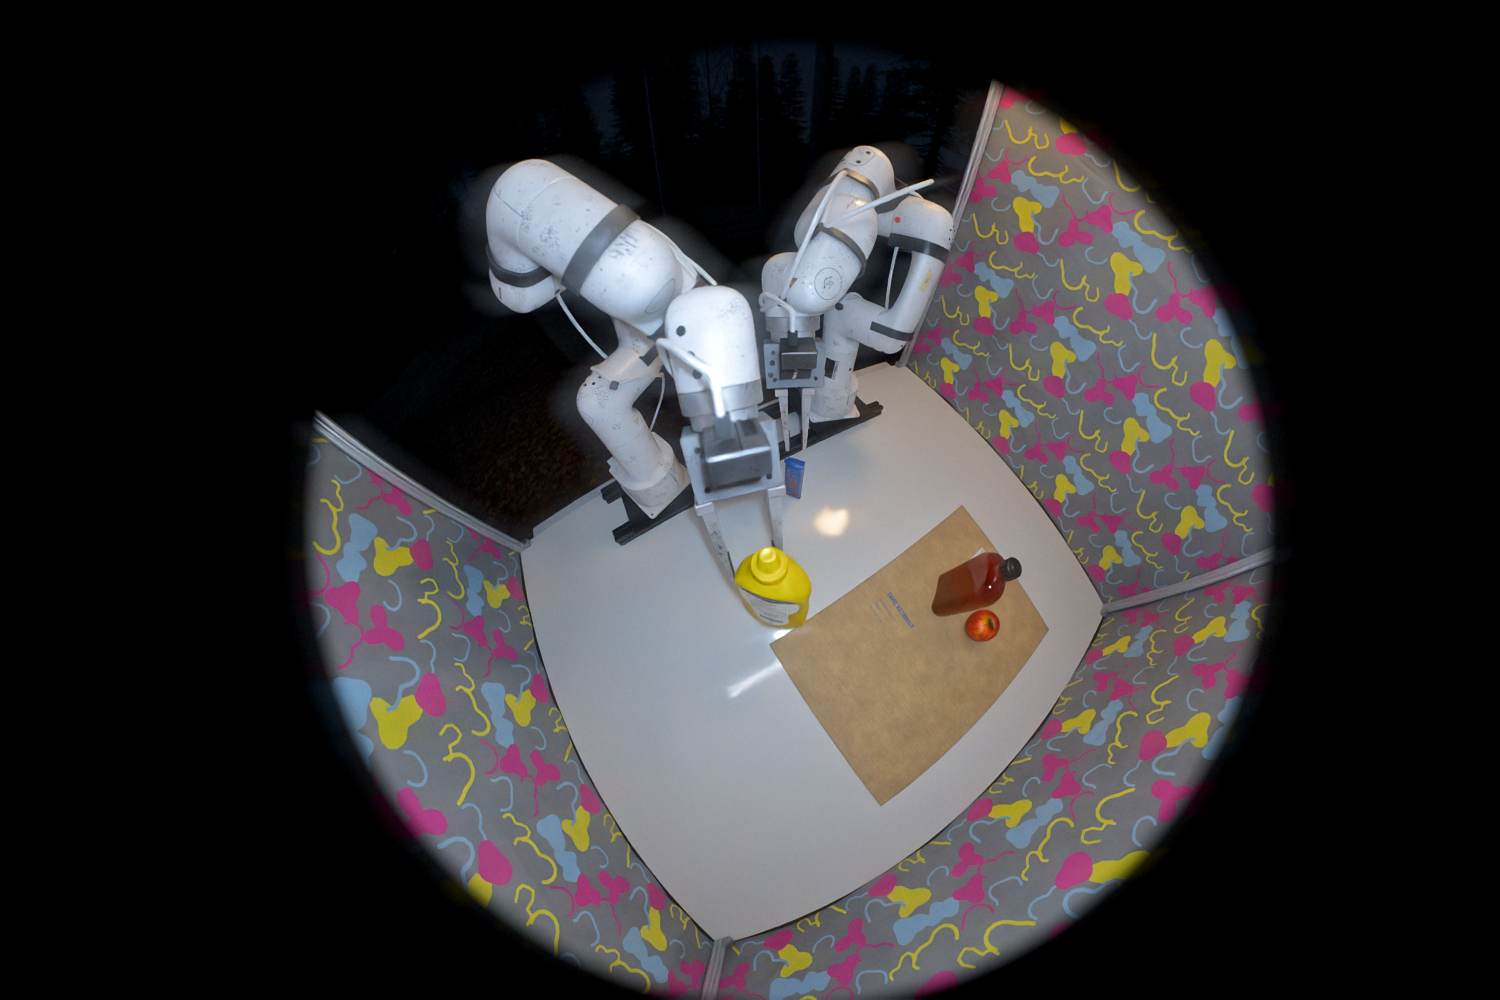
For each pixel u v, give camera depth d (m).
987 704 0.428
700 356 0.185
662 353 0.192
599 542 0.544
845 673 0.460
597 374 0.309
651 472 0.478
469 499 1.516
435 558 0.268
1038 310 0.384
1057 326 0.370
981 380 0.619
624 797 0.341
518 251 0.115
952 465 0.660
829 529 0.575
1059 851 0.141
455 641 0.251
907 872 0.269
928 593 0.522
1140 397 0.283
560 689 0.413
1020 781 0.316
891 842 0.323
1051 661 0.459
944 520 0.590
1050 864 0.133
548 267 0.126
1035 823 0.213
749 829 0.337
